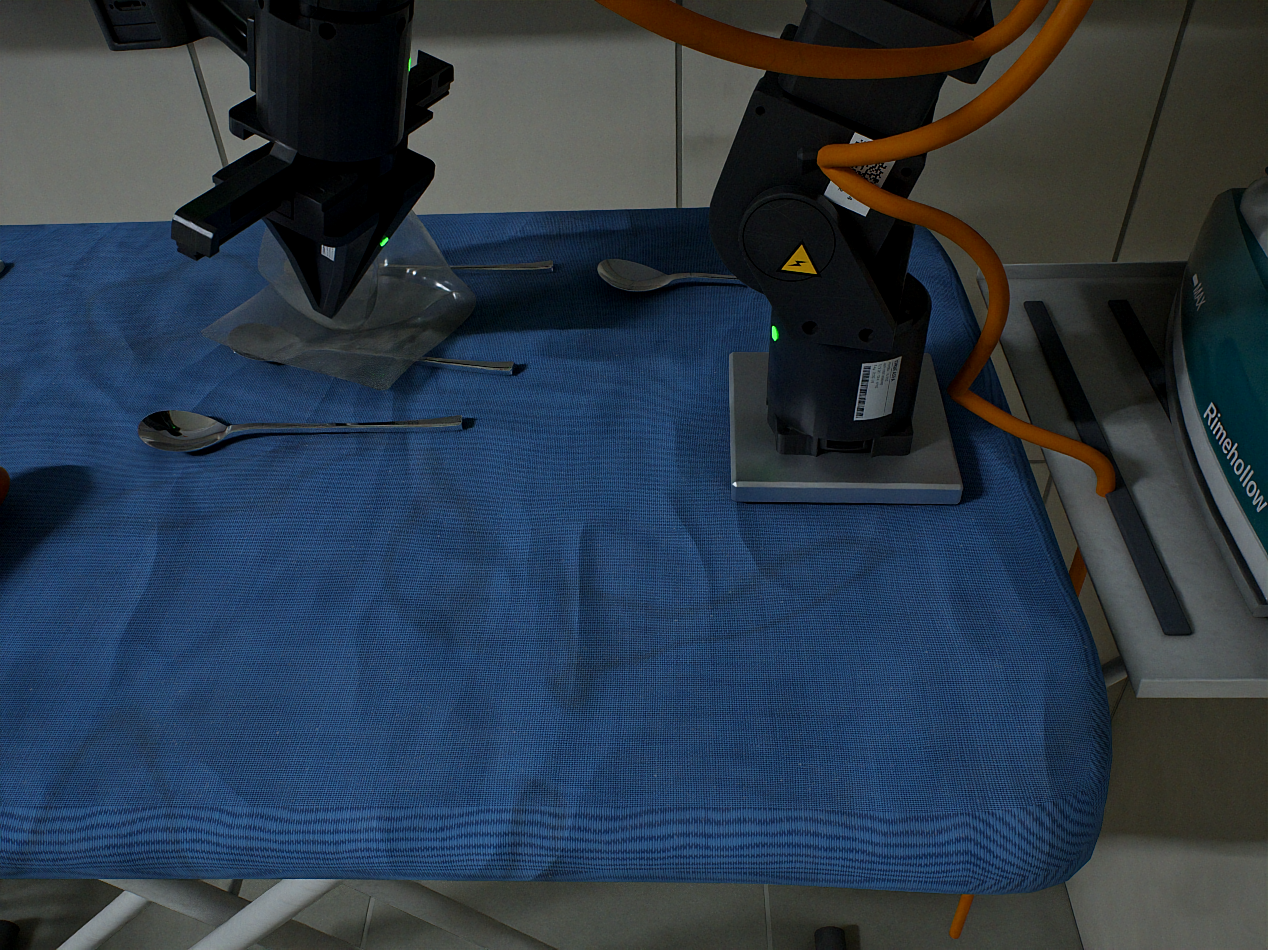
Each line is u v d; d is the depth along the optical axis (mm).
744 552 434
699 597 417
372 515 456
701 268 588
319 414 507
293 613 418
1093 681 379
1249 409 428
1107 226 767
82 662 404
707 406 502
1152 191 749
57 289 595
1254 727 853
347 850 352
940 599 410
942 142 307
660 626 407
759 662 393
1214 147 727
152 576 435
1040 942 1226
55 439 500
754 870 351
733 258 401
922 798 351
